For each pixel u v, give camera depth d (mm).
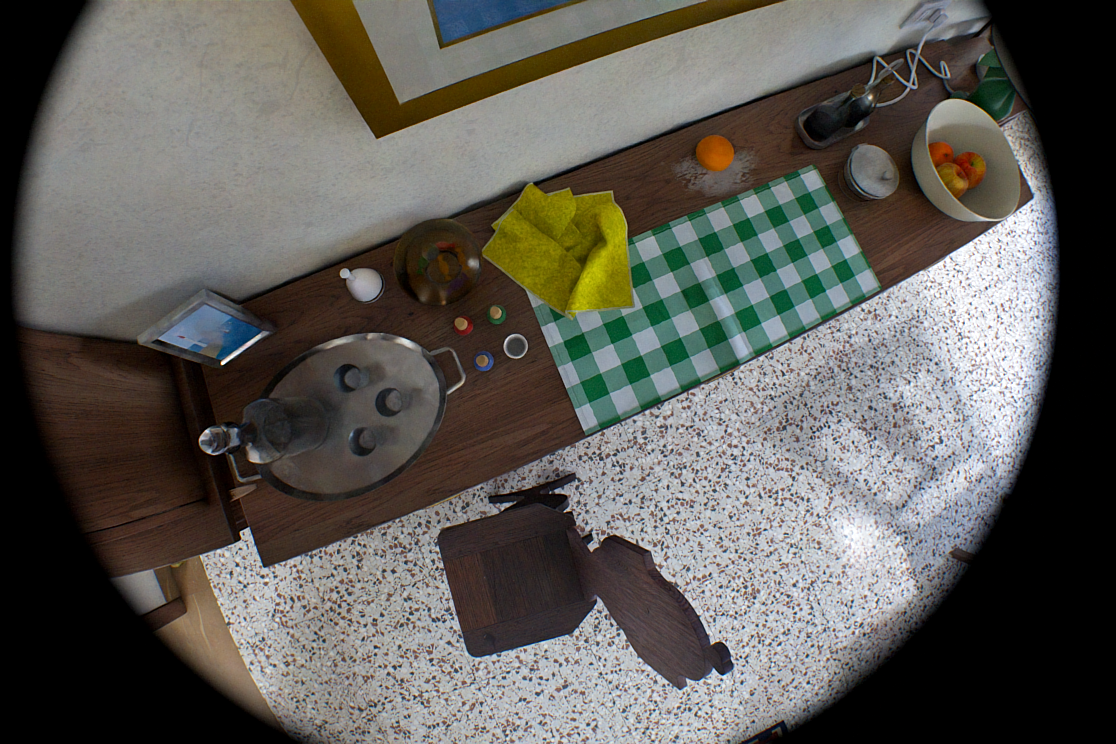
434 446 746
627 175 857
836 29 736
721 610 1430
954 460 1535
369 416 752
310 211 626
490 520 1085
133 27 275
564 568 1062
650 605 738
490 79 479
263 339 775
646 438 1559
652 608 733
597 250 779
